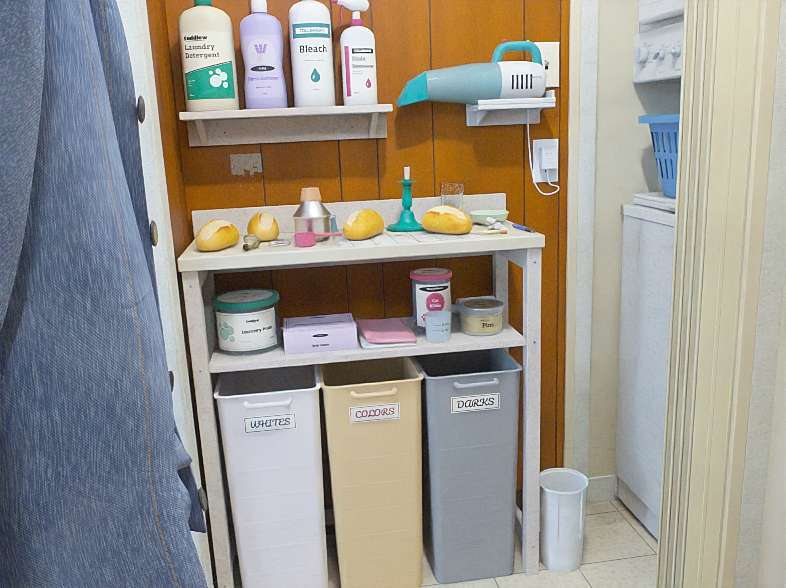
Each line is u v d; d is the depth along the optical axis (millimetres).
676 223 1281
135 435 361
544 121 1897
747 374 1244
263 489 1674
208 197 1808
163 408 372
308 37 1652
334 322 1702
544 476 1894
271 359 1619
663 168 1780
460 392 1690
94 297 341
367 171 1855
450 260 1944
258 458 1652
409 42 1798
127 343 355
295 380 1896
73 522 352
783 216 1185
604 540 1981
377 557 1767
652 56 1731
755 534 1326
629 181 1970
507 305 1934
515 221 1948
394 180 1871
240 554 1712
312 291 1905
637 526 2042
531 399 1725
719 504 1319
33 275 326
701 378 1260
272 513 1693
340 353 1642
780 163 1162
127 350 355
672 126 1693
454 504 1763
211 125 1754
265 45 1649
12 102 289
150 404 365
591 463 2156
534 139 1904
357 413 1662
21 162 295
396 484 1725
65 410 341
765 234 1187
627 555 1908
